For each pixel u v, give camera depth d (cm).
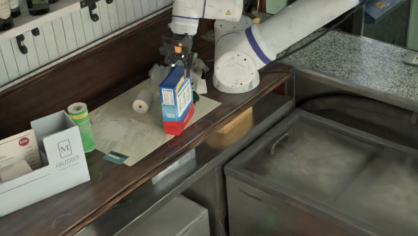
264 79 258.1
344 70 259.2
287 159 247.5
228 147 244.1
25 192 194.3
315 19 216.0
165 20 272.9
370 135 254.1
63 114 203.5
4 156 196.5
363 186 227.4
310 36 289.9
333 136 259.2
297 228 230.2
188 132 227.4
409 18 376.2
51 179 197.7
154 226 247.0
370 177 231.6
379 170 234.9
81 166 202.1
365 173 233.9
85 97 249.7
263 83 255.3
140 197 221.0
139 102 238.4
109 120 237.9
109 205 198.0
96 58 247.7
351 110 269.0
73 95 244.3
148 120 236.2
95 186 203.4
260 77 259.8
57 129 204.7
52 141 191.7
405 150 243.7
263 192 233.8
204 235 258.4
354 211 216.1
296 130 264.9
